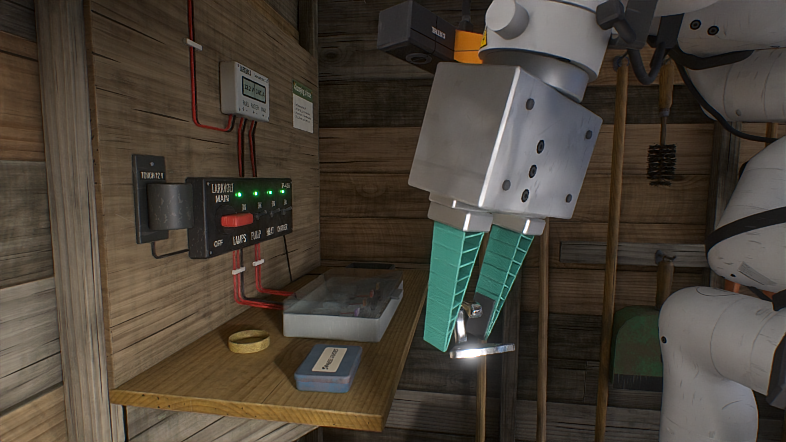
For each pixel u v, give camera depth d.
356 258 1.389
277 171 1.030
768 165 0.501
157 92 0.620
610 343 1.170
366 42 1.306
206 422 0.571
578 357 1.309
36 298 0.508
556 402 1.326
